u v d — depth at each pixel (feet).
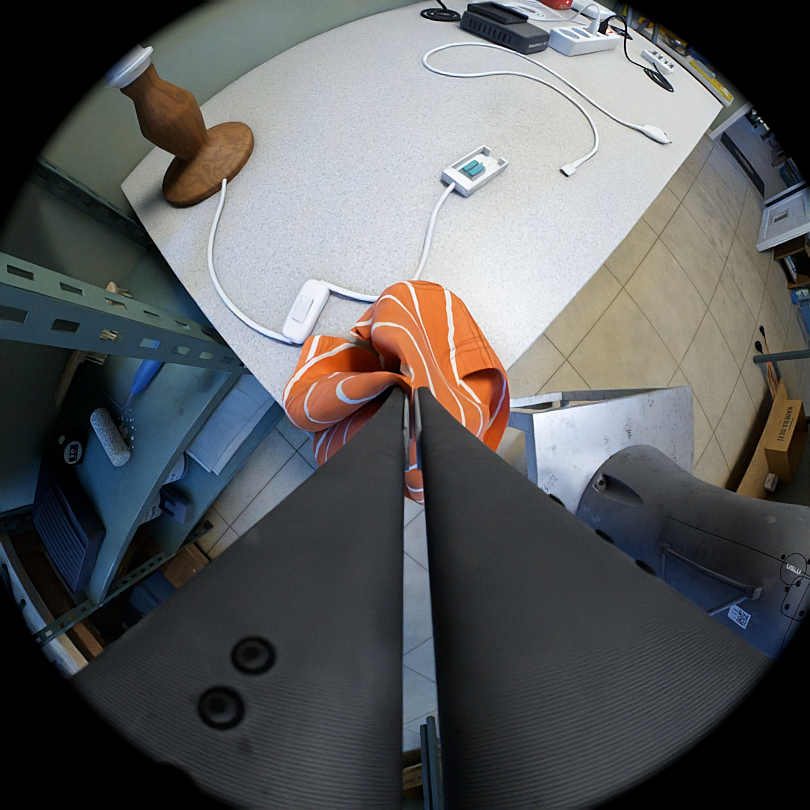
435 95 0.865
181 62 0.529
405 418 0.236
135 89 0.312
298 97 0.852
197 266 0.850
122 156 0.723
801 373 3.891
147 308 0.705
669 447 1.466
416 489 0.606
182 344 0.863
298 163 0.856
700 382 3.759
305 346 0.842
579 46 0.791
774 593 0.294
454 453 0.170
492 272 0.872
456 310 0.773
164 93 0.403
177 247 0.847
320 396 0.510
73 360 1.093
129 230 1.102
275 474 3.624
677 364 3.744
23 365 0.827
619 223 0.882
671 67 0.856
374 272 0.864
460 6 0.865
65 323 1.047
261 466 3.620
